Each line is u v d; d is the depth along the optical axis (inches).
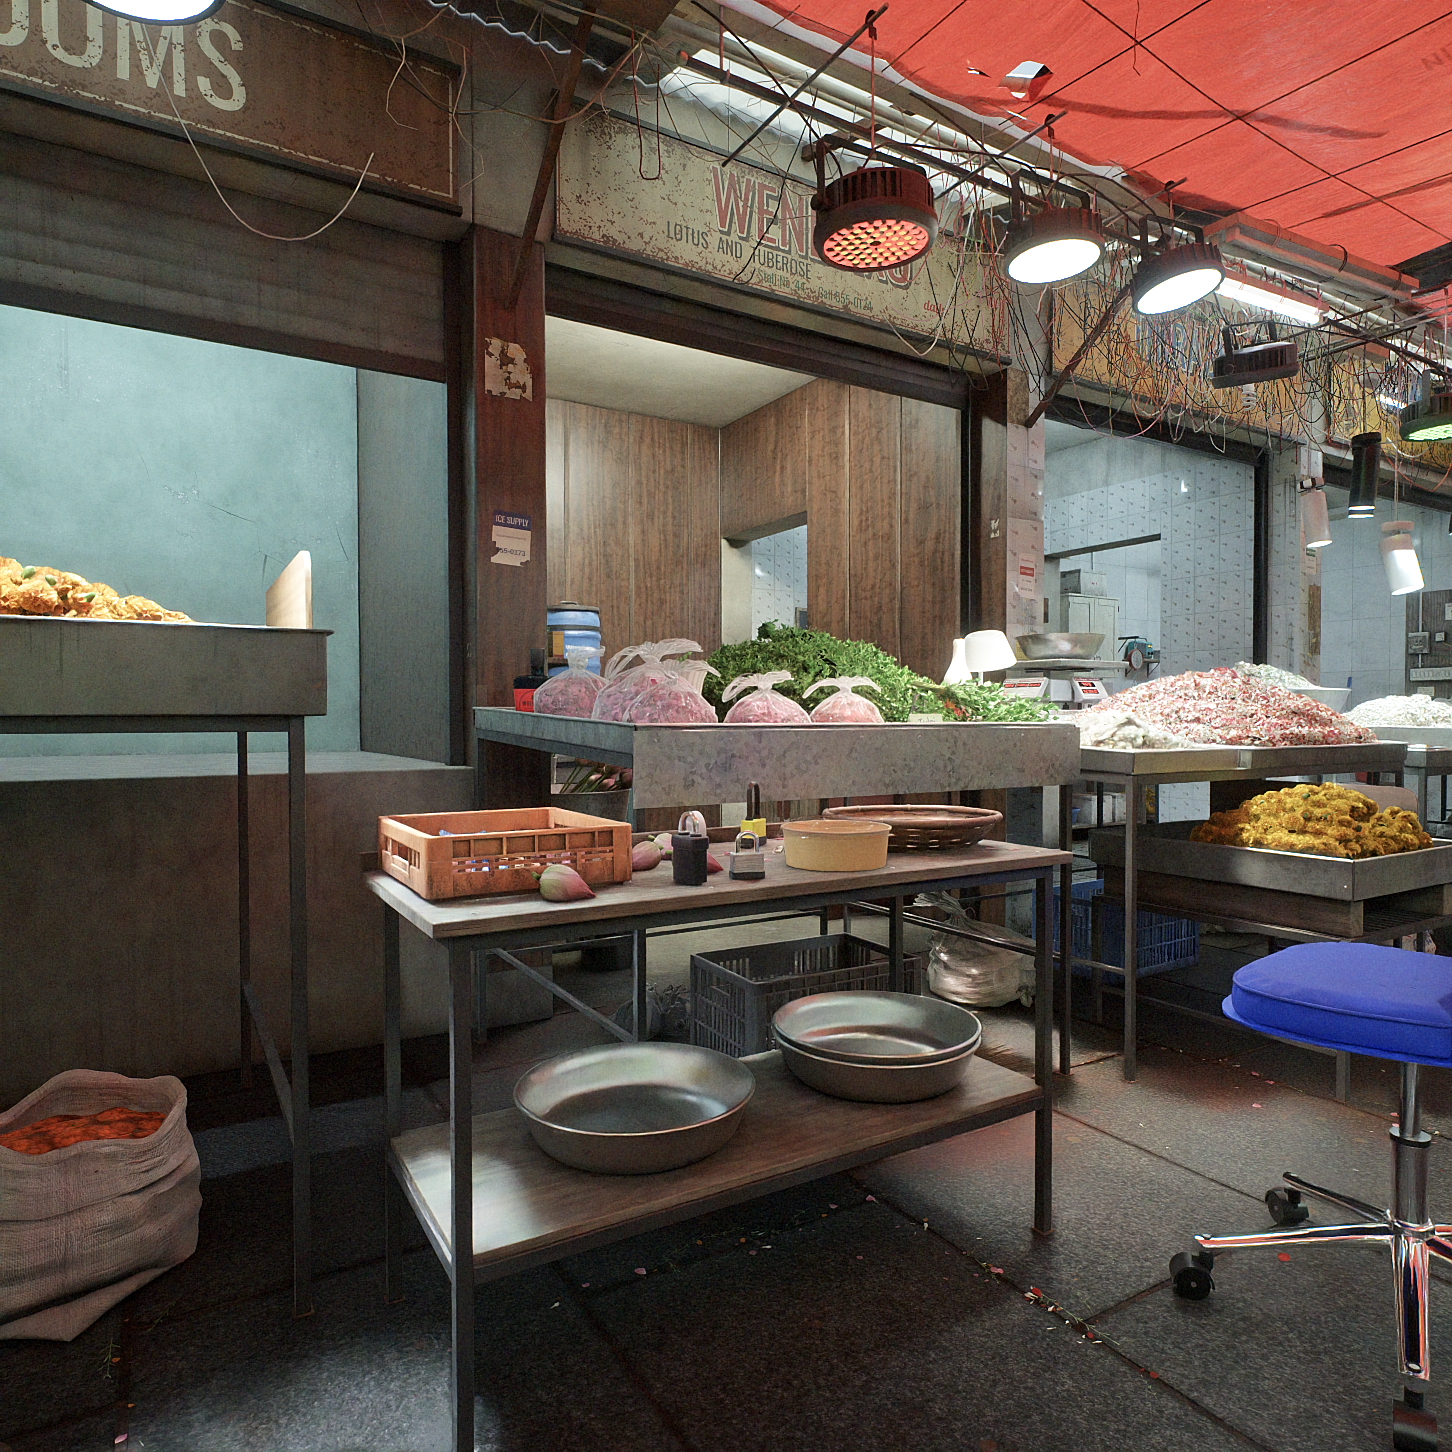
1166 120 110.85
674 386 208.72
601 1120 62.74
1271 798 103.93
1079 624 293.49
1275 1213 70.33
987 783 91.43
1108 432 198.52
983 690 104.18
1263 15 92.01
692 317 136.62
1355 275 129.56
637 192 121.53
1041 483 163.05
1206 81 103.99
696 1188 53.80
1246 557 215.49
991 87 105.00
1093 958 116.21
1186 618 228.17
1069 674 151.36
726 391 211.98
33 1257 57.58
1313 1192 65.97
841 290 138.62
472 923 45.89
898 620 181.99
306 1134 59.32
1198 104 108.09
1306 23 92.69
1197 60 100.03
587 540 220.91
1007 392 158.48
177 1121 66.15
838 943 114.01
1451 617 301.57
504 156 113.81
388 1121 60.27
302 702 57.73
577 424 219.19
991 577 161.98
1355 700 326.49
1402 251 144.96
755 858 57.10
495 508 113.91
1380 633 319.59
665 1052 67.88
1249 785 122.21
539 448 116.63
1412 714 148.03
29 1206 57.79
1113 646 302.05
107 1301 59.18
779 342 144.26
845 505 195.47
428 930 45.52
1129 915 96.86
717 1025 99.35
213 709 55.27
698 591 236.40
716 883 55.64
